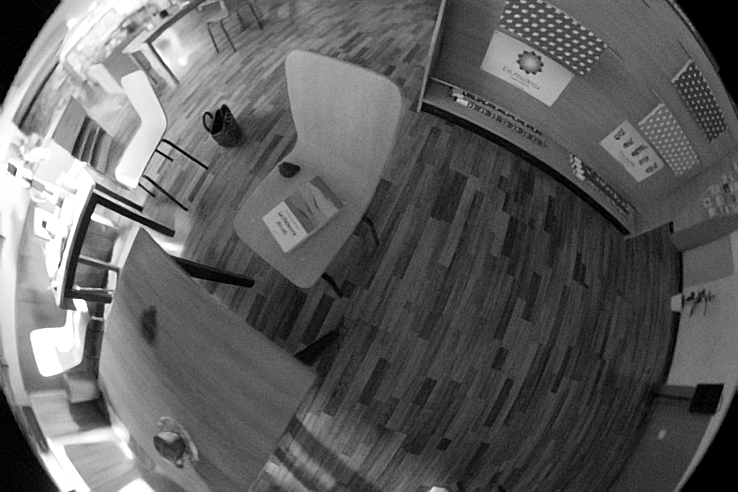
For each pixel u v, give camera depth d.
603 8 0.286
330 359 1.094
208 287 1.175
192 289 0.441
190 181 1.338
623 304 1.095
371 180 0.771
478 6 0.713
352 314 1.144
